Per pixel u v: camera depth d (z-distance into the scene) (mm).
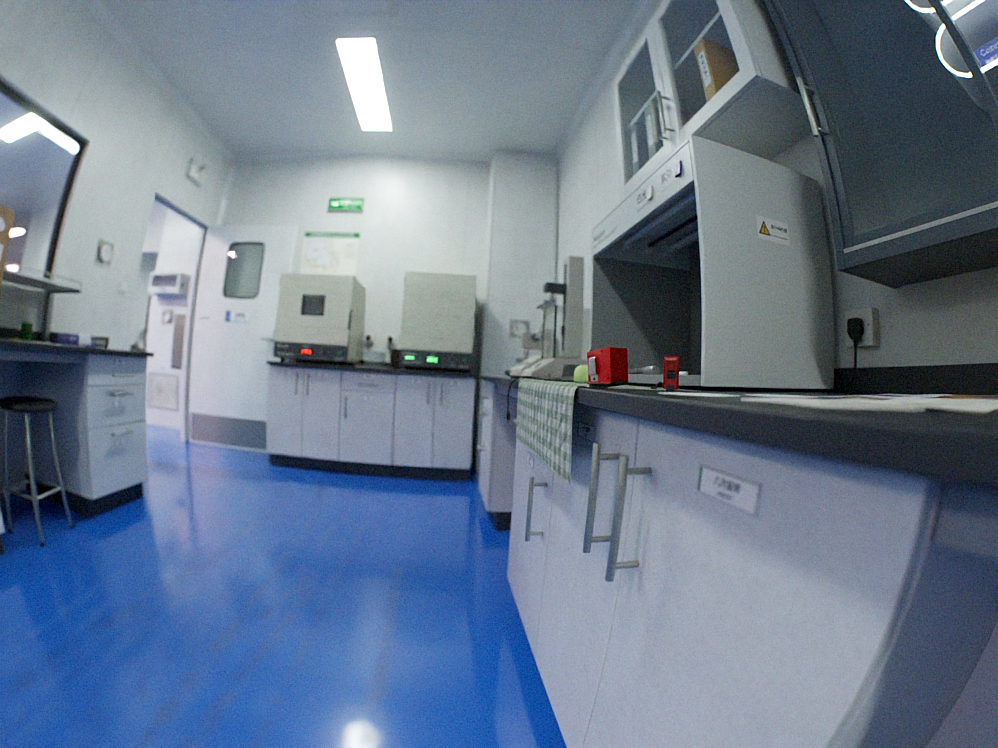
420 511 2350
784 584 226
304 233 3638
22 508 1010
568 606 699
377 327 3677
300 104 2780
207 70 2119
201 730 486
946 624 137
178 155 2606
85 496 1260
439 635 1116
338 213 3685
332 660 905
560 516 824
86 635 584
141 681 544
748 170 764
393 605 1274
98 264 1912
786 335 752
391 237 3731
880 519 159
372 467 3071
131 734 363
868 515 169
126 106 1792
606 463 615
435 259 3767
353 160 3725
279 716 627
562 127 3153
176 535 1427
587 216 2831
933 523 129
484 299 3587
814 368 759
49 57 925
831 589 181
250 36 1888
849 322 700
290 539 1696
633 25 1854
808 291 767
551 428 769
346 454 2996
